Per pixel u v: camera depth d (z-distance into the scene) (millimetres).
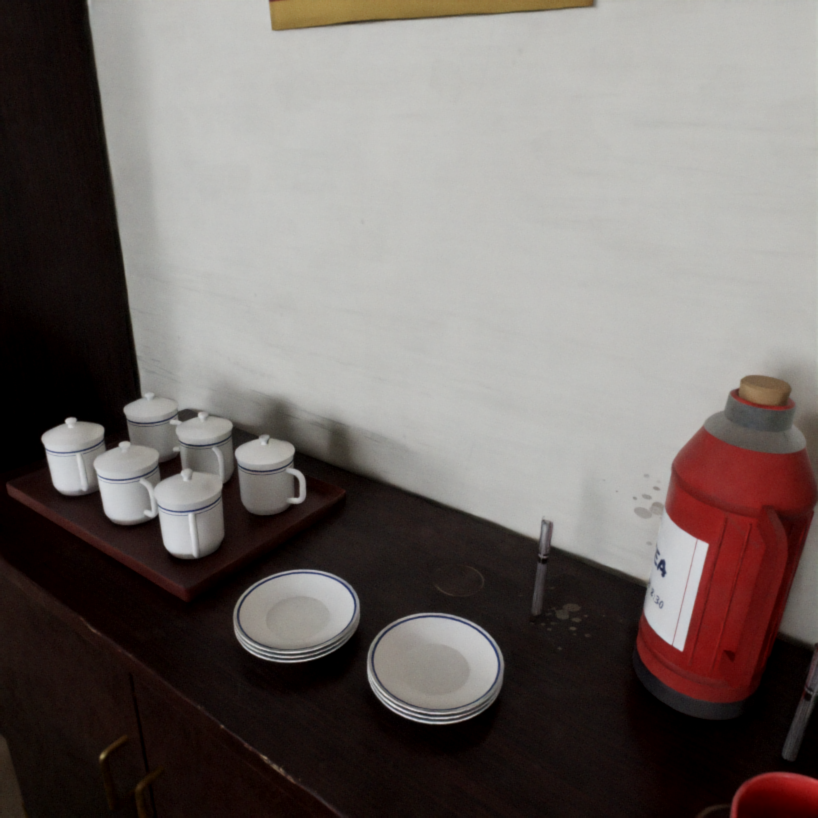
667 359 769
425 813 561
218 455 999
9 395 1232
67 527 925
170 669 701
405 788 582
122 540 910
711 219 698
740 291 702
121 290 1390
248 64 1004
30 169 1166
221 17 1007
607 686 698
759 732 649
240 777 677
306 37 927
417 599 818
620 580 866
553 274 819
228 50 1018
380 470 1101
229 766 684
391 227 940
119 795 915
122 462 909
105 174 1300
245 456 945
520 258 839
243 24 986
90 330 1329
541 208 803
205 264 1204
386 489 1068
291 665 711
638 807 572
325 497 1033
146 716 773
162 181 1205
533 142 784
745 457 571
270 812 661
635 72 698
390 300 981
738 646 589
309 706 662
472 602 816
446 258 903
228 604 799
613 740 635
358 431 1103
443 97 834
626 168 732
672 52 673
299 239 1051
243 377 1239
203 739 701
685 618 633
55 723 986
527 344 870
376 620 781
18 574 845
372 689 684
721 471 580
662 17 669
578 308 814
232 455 1061
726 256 700
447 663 699
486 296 884
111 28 1160
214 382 1297
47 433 993
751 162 661
